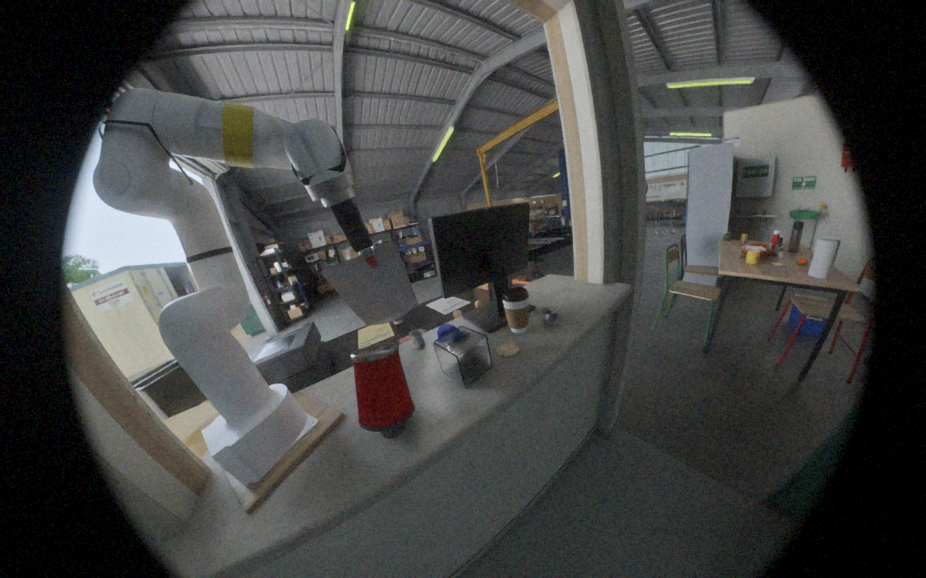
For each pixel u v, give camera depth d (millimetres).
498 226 520
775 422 690
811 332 998
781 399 767
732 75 2088
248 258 3936
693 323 1667
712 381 1077
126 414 143
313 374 492
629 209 612
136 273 2740
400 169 6573
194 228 234
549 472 808
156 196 151
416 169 6985
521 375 360
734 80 2078
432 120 4827
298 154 219
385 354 270
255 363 417
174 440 195
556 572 544
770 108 1372
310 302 5696
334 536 284
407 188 8113
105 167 102
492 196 11770
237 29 1440
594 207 594
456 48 2868
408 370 439
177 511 147
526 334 483
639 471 795
